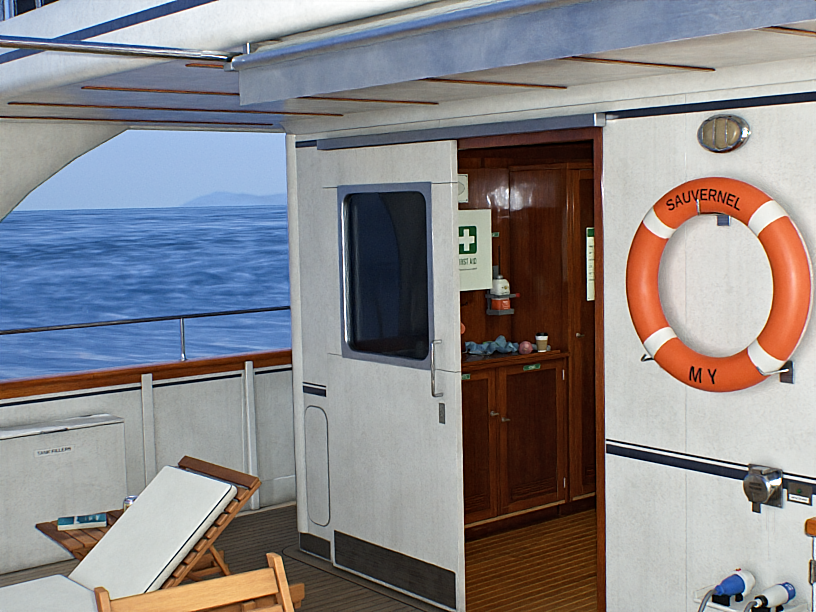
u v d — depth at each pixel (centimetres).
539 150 661.7
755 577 372.8
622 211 404.3
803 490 356.6
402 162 488.7
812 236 348.2
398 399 502.7
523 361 597.7
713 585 376.0
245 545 591.8
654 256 385.2
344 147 518.4
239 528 623.2
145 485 620.3
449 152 465.2
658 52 320.8
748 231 365.3
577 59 327.7
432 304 479.9
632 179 399.8
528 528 611.0
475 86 404.9
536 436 610.4
